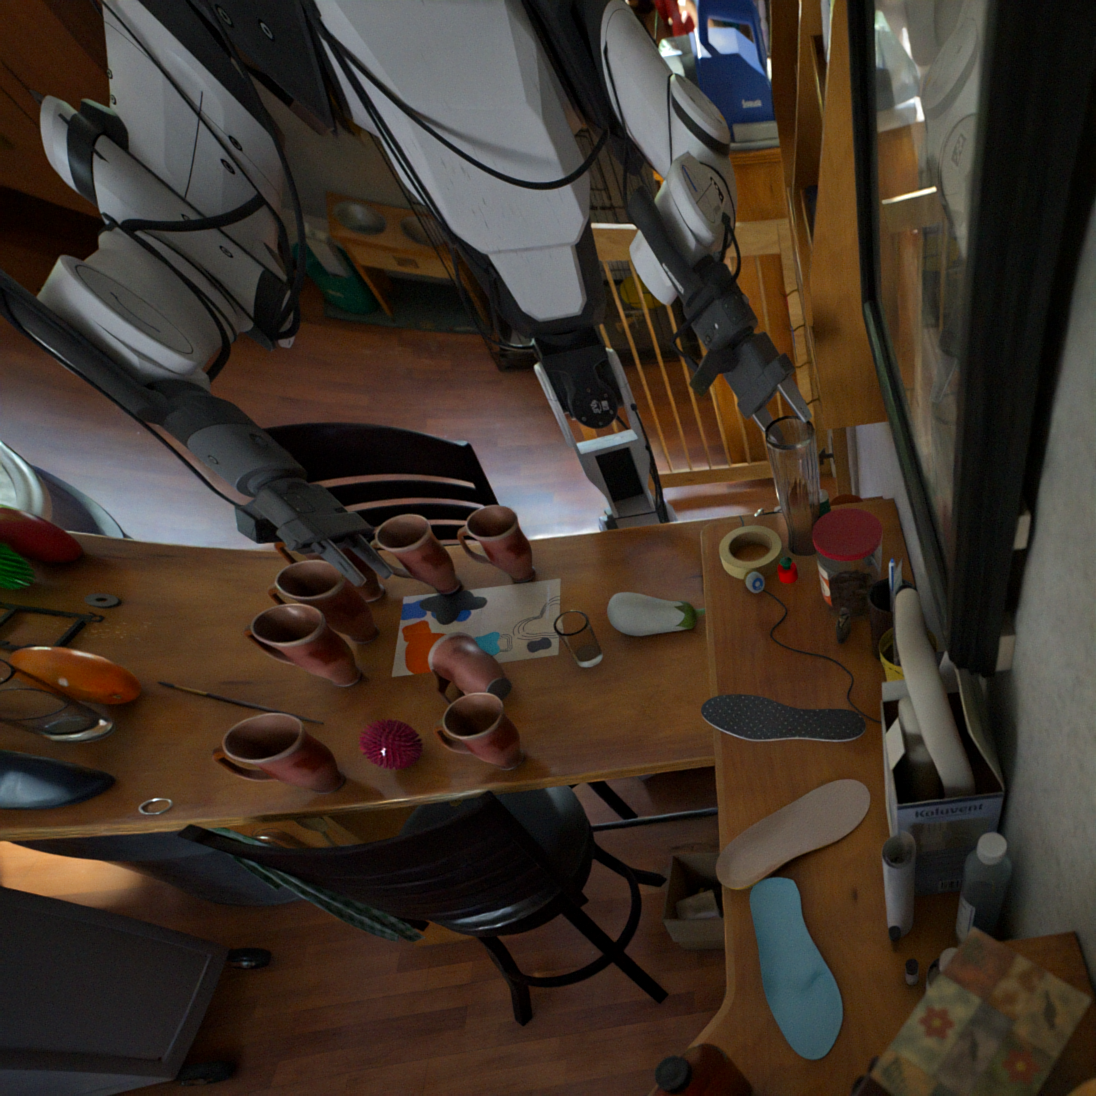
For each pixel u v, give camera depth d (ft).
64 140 4.093
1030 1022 1.607
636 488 6.177
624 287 10.778
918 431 2.627
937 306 2.062
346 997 6.764
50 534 4.822
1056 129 1.347
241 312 4.318
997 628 2.252
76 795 4.105
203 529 9.730
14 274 11.381
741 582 4.318
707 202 3.601
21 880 7.454
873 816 3.506
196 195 4.241
